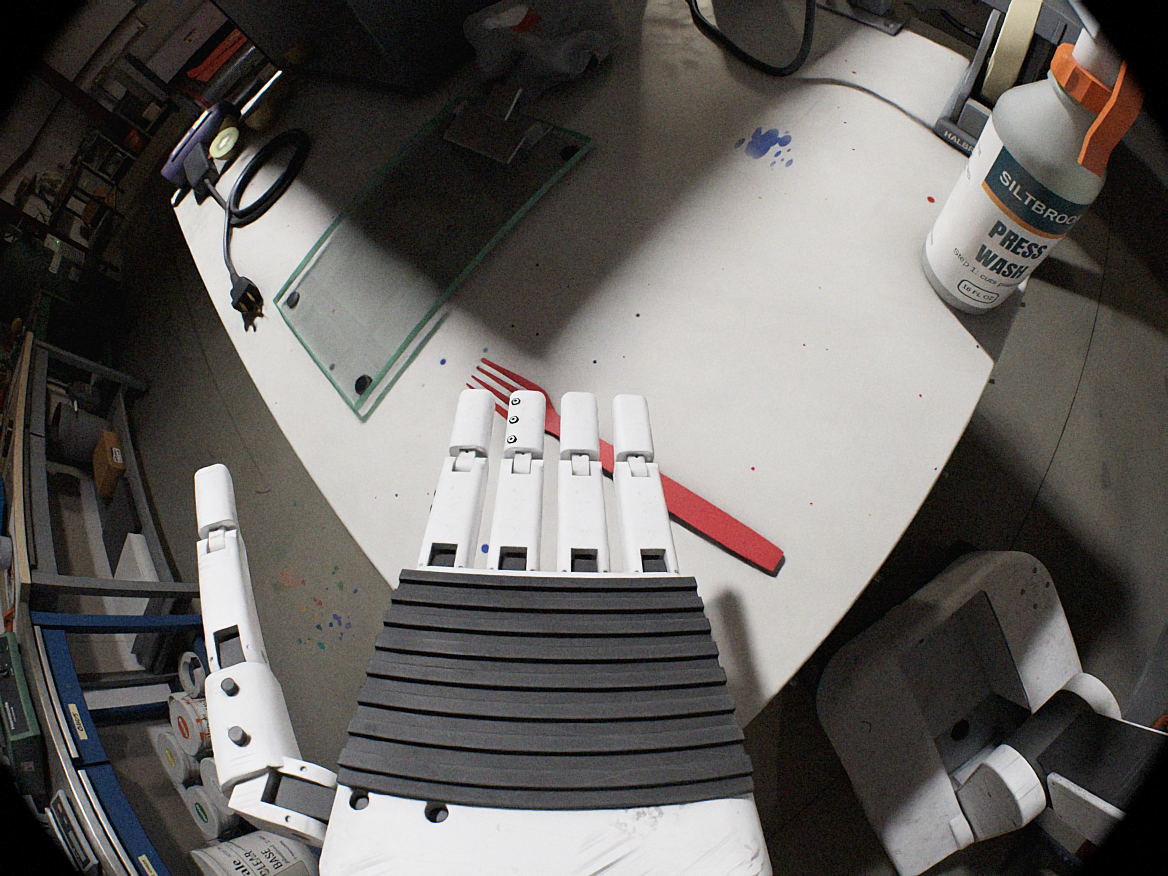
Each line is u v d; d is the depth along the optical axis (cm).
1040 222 13.1
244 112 59.3
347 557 135.0
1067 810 20.1
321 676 128.9
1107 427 79.9
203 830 88.9
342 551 136.0
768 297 26.5
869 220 25.7
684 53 33.2
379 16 29.7
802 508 23.5
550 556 26.6
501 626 9.5
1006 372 94.6
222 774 5.8
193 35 126.4
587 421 17.3
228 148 51.0
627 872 5.2
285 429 34.7
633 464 16.4
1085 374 85.2
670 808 6.2
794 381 25.1
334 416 33.3
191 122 327.6
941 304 23.3
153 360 205.9
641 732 7.5
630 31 35.7
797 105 29.0
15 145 221.0
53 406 176.3
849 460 23.3
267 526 147.7
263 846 84.5
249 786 5.9
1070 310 89.6
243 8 43.4
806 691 94.3
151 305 225.8
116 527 149.3
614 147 32.1
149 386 199.8
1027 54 15.7
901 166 25.7
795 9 31.7
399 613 9.5
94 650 115.5
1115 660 63.7
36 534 80.6
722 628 23.3
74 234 308.1
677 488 25.0
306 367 35.5
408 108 41.2
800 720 92.9
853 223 26.0
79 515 155.3
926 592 69.7
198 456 169.7
